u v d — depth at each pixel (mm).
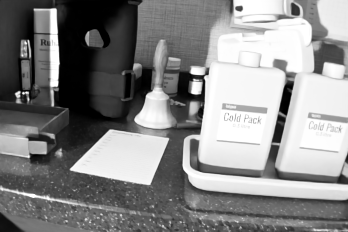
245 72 310
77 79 528
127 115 566
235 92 318
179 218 277
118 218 283
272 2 413
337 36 735
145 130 497
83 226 292
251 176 355
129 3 455
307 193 314
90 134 457
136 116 541
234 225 273
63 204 285
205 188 322
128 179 334
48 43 686
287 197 324
